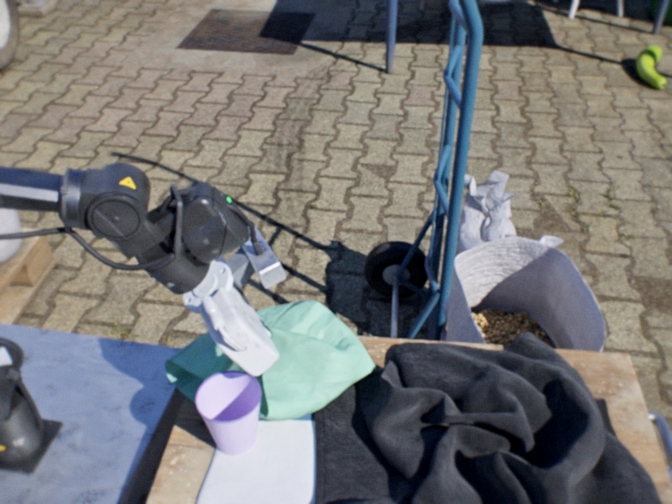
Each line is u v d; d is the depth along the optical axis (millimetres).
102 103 3160
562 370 753
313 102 3146
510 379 742
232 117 3032
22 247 2048
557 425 722
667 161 2692
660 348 1886
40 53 3664
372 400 778
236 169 2675
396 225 2362
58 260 2225
